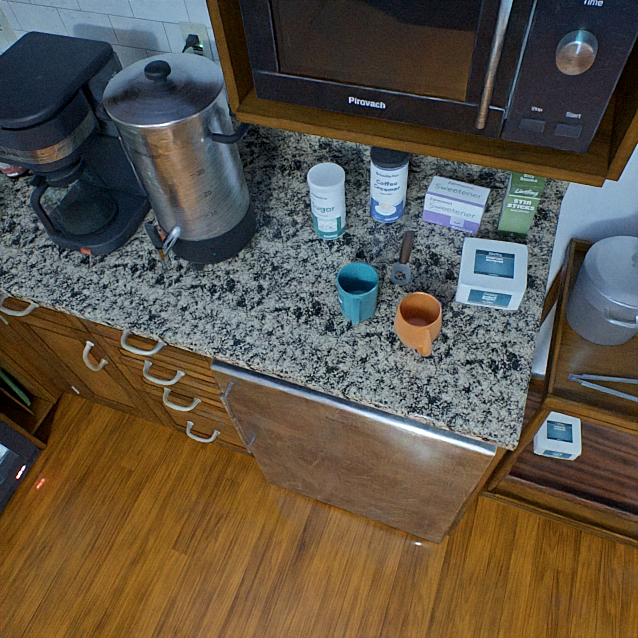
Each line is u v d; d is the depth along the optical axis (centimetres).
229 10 74.4
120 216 124.9
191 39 120.9
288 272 117.4
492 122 71.3
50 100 95.1
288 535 174.6
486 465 102.6
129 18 125.3
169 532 177.8
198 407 154.4
